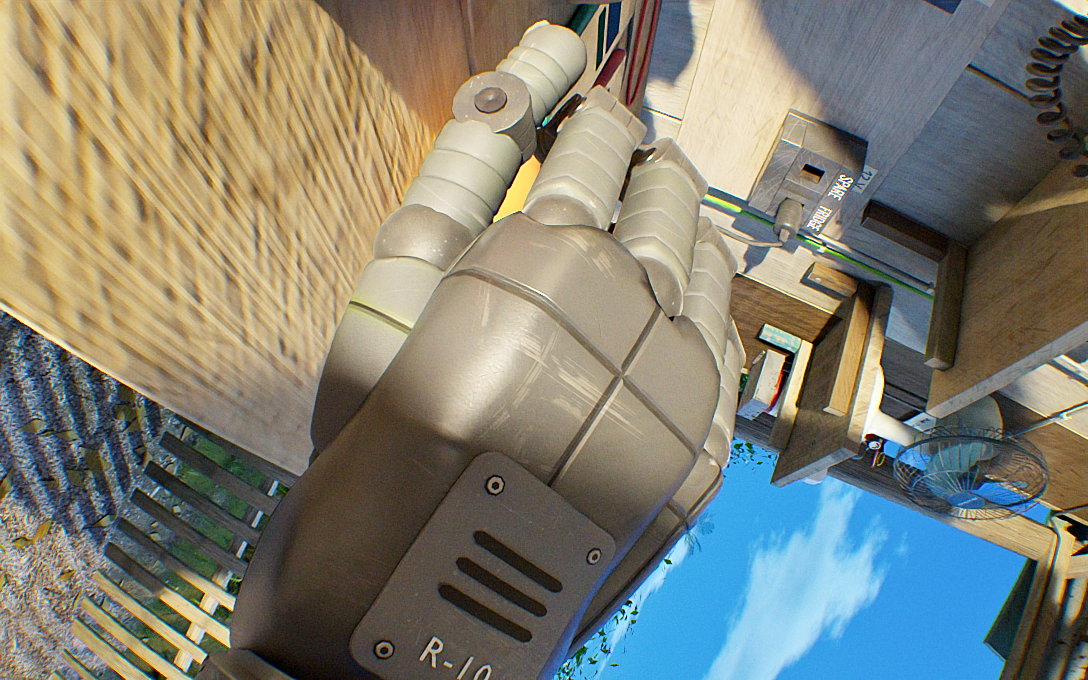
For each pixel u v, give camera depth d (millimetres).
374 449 93
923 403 1054
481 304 99
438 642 88
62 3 76
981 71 477
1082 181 444
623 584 120
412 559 88
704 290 137
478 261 103
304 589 85
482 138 121
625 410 107
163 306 137
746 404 1124
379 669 84
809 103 590
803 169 628
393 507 90
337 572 86
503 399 96
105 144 101
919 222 686
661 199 131
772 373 1105
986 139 533
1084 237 424
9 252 88
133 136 107
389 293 108
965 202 620
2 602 929
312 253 197
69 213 99
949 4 391
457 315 99
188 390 159
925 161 602
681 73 660
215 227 146
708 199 811
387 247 115
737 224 861
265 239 169
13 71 73
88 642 1137
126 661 1132
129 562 1220
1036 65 250
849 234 769
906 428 828
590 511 104
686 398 114
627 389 107
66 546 1109
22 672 1009
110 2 86
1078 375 758
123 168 108
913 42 466
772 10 511
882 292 808
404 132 221
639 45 557
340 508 90
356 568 87
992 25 408
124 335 127
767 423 1287
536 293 99
